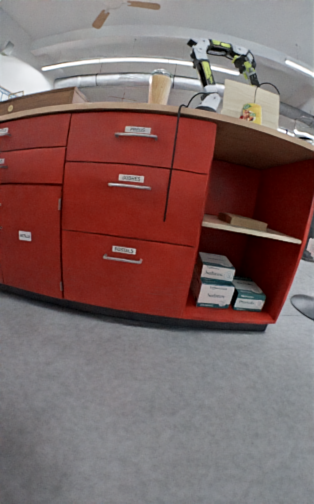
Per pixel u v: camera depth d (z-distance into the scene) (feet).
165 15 4.712
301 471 0.702
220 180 3.804
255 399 1.602
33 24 4.297
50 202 2.204
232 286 2.822
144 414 1.429
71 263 2.442
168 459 1.006
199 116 1.781
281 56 5.437
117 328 2.641
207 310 2.842
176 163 2.014
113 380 1.772
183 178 2.061
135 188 2.121
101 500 0.606
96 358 2.031
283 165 2.775
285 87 8.226
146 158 2.013
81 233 2.311
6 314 2.350
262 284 3.227
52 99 1.891
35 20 4.070
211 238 4.192
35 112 1.782
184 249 2.307
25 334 2.102
